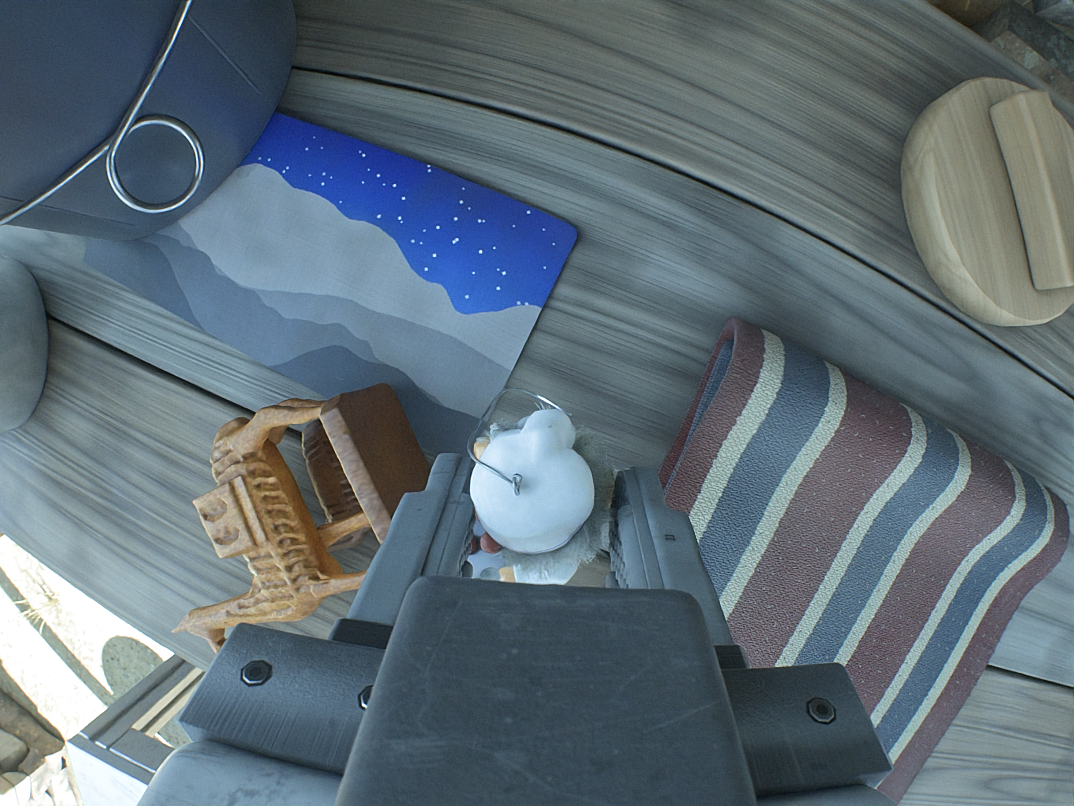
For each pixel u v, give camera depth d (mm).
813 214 250
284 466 243
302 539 237
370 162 259
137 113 159
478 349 269
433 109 256
